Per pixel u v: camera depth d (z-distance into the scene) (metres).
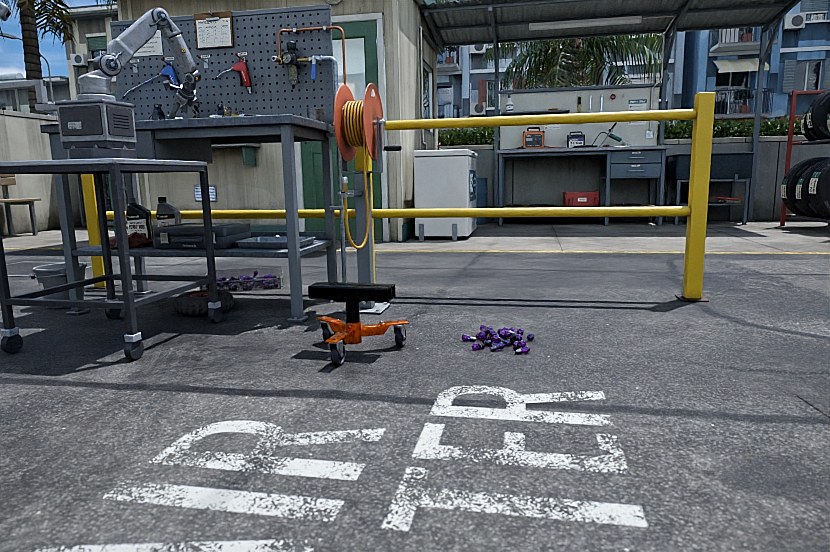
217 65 2.832
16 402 1.592
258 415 1.472
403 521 1.001
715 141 6.827
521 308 2.599
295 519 1.019
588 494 1.080
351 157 2.566
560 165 7.218
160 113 2.680
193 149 2.718
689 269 2.667
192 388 1.674
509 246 4.861
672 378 1.679
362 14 5.093
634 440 1.294
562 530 0.972
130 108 2.136
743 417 1.404
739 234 5.438
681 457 1.213
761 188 6.825
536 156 7.199
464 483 1.127
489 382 1.676
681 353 1.909
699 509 1.025
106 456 1.267
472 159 5.681
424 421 1.417
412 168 5.824
